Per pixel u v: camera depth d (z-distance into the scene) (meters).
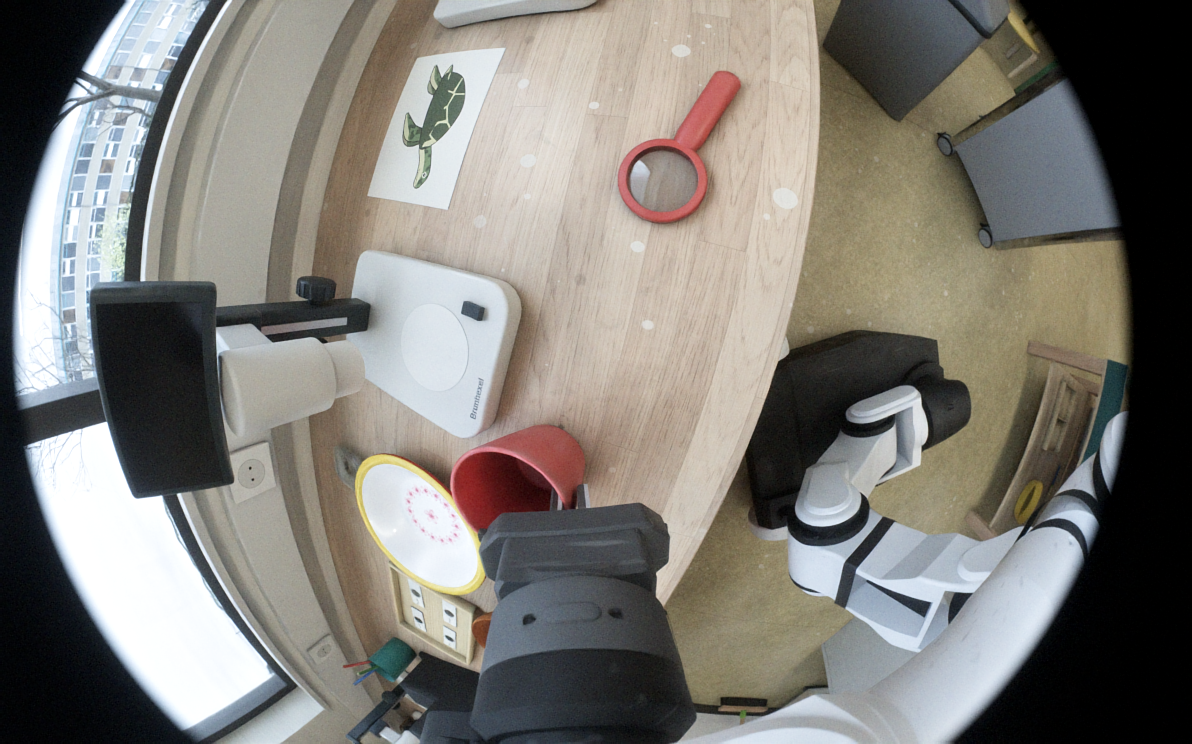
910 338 0.646
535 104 0.313
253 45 0.190
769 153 0.254
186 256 0.243
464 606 0.418
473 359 0.326
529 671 0.083
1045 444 0.359
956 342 0.699
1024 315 0.534
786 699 0.964
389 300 0.353
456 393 0.337
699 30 0.251
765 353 0.277
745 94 0.251
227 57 0.177
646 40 0.269
